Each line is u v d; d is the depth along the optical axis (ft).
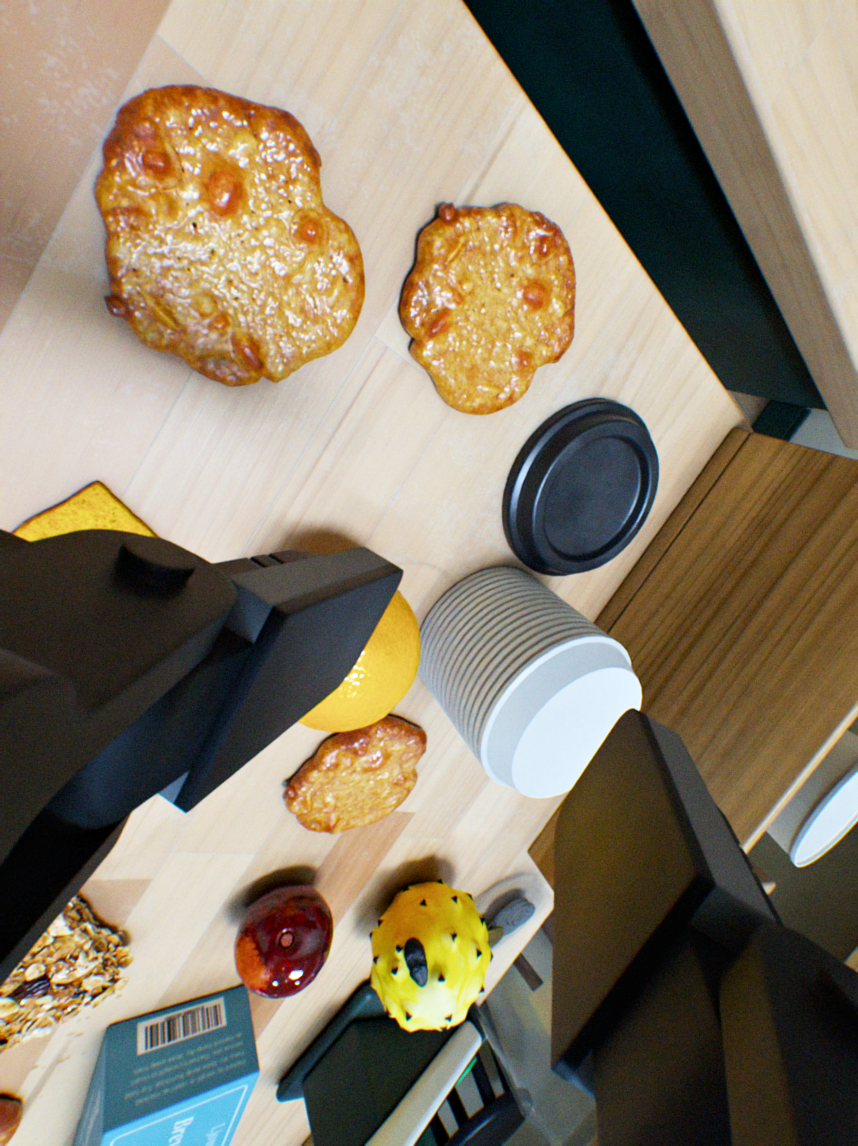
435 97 0.547
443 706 0.802
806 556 0.831
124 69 0.434
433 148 0.566
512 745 0.666
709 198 1.040
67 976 0.723
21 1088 0.860
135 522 0.567
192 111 0.443
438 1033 1.330
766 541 0.883
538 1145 4.821
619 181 1.148
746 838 0.748
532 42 0.953
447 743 1.005
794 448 0.908
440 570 0.817
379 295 0.603
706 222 1.104
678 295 1.412
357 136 0.529
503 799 1.183
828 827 1.151
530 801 1.242
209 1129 0.907
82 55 0.420
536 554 0.840
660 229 1.211
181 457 0.577
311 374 0.605
